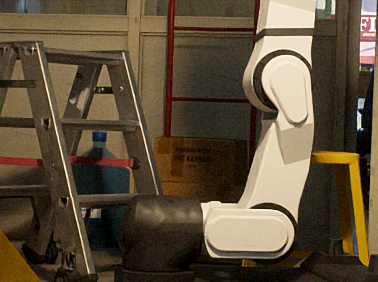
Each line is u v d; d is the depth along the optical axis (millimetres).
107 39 4887
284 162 2572
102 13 4992
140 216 2517
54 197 3466
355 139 4743
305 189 4739
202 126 4816
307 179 4737
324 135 4724
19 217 4939
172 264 2518
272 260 2561
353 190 3090
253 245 2520
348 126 4748
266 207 2557
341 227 3375
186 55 4826
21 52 3572
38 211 4090
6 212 4960
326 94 4721
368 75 8242
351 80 4745
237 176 4336
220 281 2551
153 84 4852
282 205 2577
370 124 7609
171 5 4590
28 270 1216
